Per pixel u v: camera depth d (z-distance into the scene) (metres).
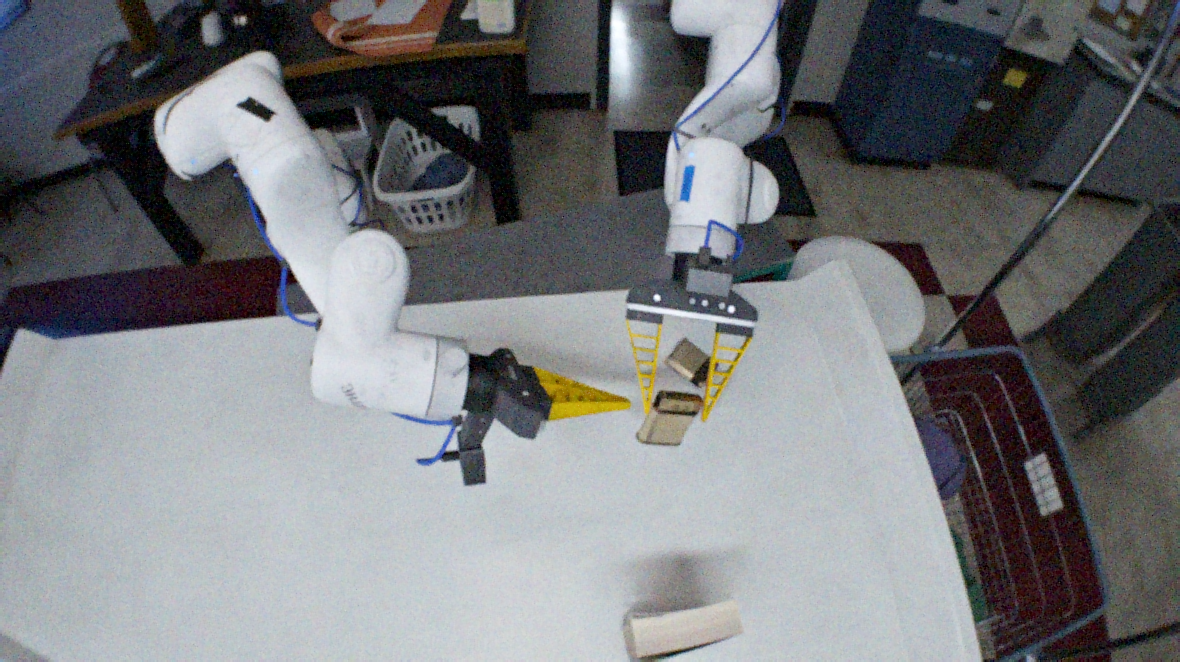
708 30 0.618
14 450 0.652
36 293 1.911
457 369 0.424
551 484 0.724
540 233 1.154
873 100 2.185
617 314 0.888
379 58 1.273
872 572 0.654
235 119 0.414
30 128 2.019
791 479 0.734
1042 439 1.645
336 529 0.670
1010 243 2.233
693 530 0.692
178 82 1.263
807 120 2.675
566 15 2.187
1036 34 1.706
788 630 0.615
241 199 2.250
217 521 0.657
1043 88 2.161
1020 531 1.452
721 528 0.694
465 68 1.387
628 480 0.731
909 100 2.097
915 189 2.402
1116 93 1.827
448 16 1.385
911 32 1.803
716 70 0.604
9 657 0.390
